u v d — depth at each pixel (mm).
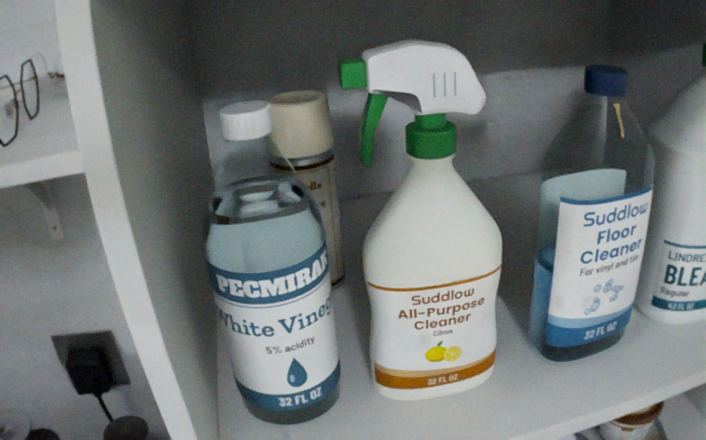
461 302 419
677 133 450
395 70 357
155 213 350
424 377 443
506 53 788
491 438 411
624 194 409
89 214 756
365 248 416
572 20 786
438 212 393
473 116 818
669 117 468
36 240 752
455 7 747
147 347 311
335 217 592
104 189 269
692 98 447
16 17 622
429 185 389
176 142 475
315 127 541
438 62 359
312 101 535
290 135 537
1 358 816
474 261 407
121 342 850
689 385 442
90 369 804
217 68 717
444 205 393
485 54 783
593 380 455
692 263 473
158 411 920
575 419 418
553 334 461
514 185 831
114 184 269
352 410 452
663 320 507
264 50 721
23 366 831
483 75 795
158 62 418
